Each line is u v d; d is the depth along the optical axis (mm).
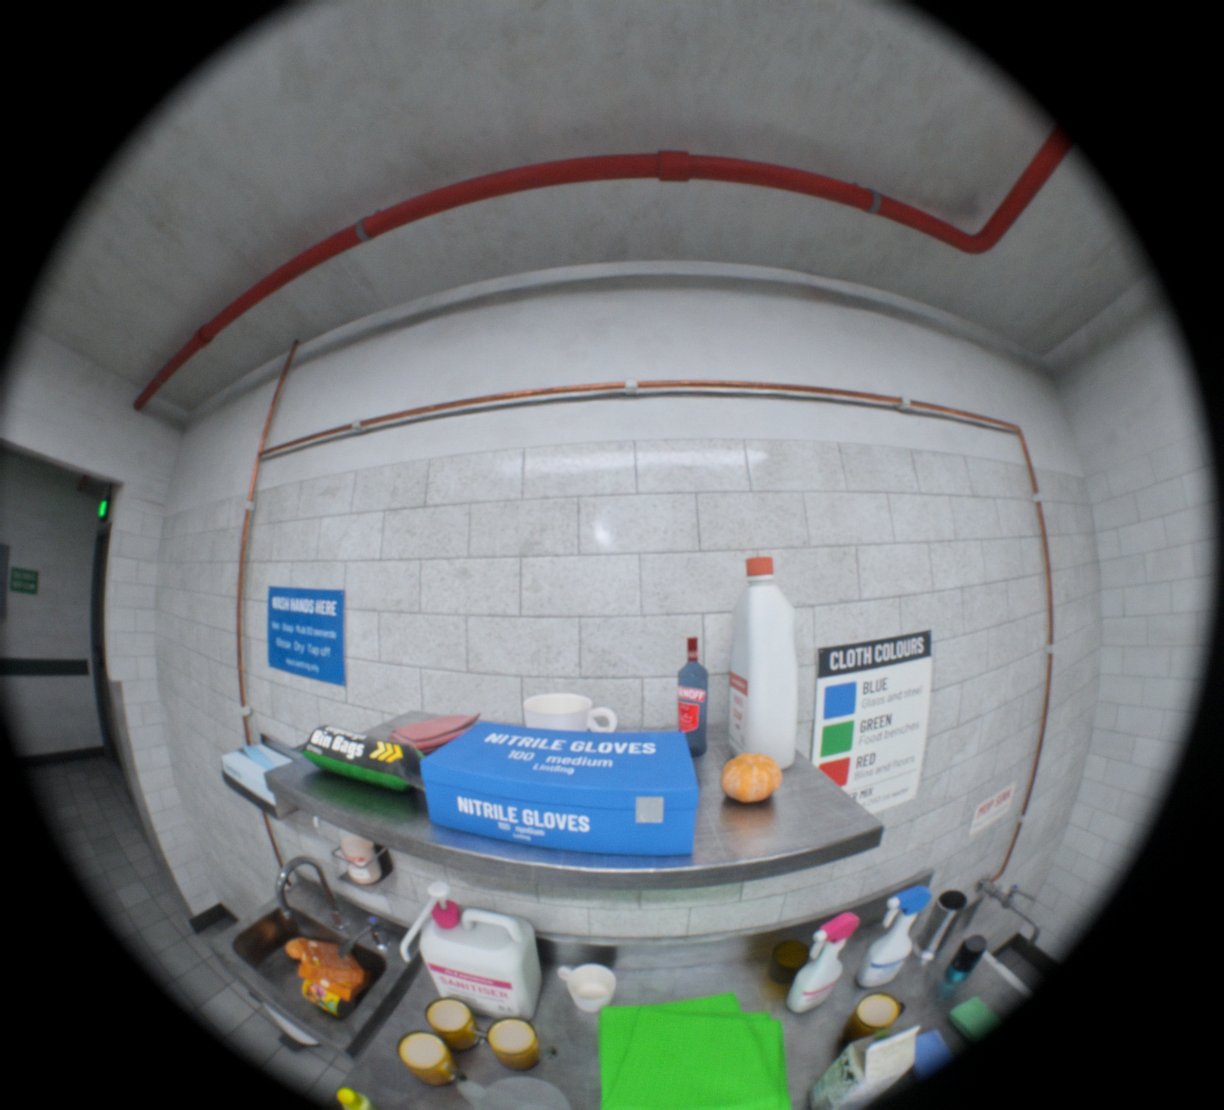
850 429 557
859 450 549
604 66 219
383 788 270
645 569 553
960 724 432
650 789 214
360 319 734
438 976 268
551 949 416
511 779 228
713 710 506
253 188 246
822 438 559
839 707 473
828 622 508
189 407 810
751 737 324
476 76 214
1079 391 391
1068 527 441
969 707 435
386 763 264
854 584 513
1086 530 422
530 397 624
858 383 570
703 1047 164
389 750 276
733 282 635
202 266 336
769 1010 223
